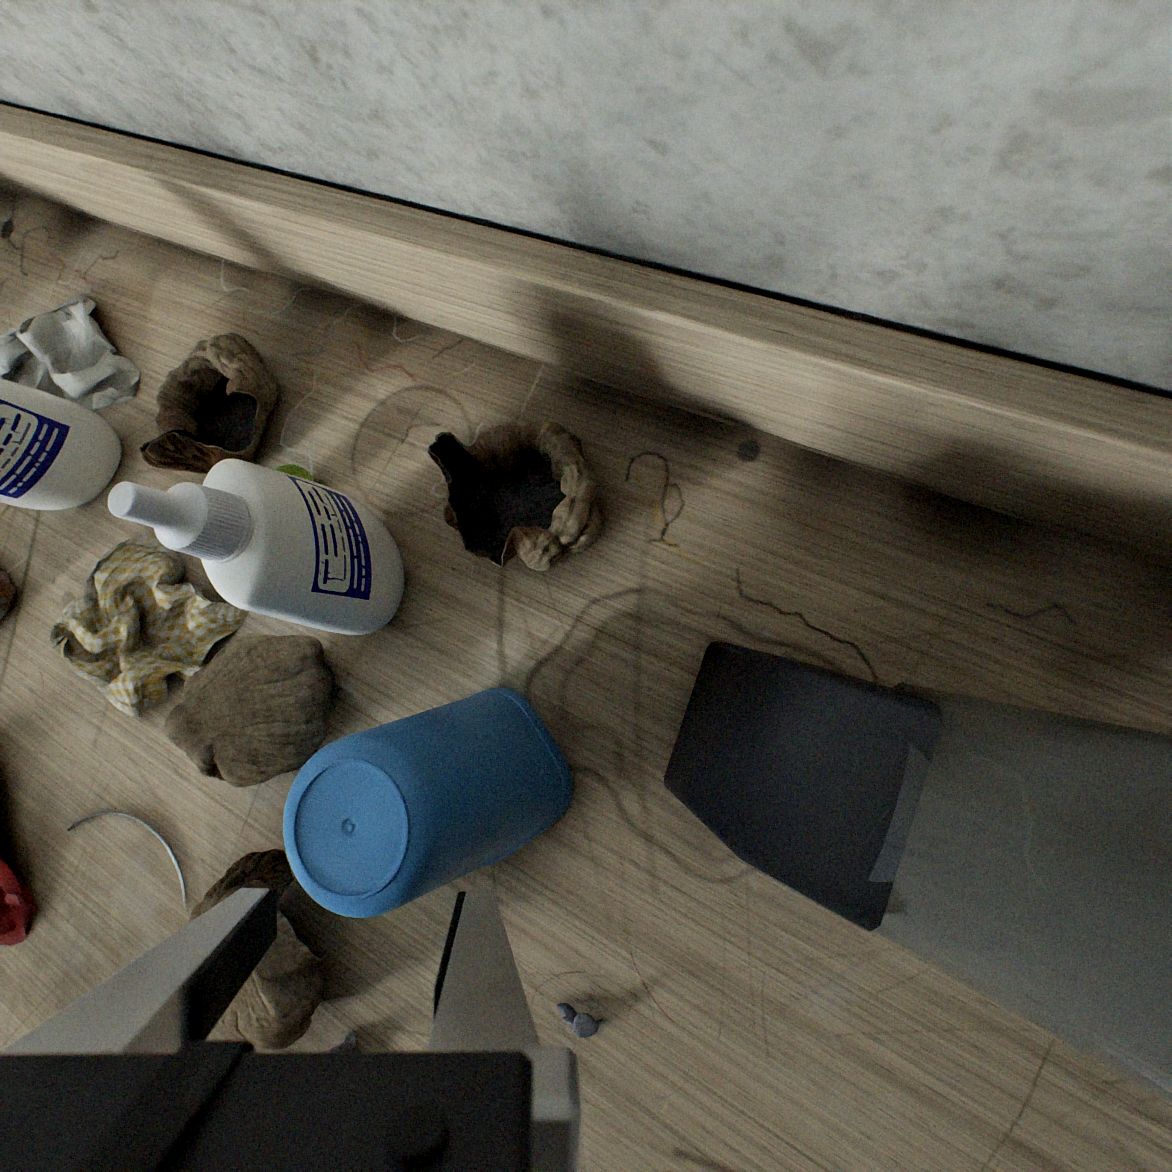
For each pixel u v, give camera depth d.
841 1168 0.210
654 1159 0.227
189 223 0.317
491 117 0.170
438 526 0.289
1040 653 0.215
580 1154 0.234
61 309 0.378
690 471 0.259
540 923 0.250
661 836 0.242
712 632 0.248
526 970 0.249
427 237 0.228
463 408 0.294
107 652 0.329
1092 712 0.209
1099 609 0.212
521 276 0.215
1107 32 0.093
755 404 0.230
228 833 0.297
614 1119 0.232
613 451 0.270
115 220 0.374
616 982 0.239
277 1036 0.246
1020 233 0.133
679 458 0.261
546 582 0.270
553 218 0.204
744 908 0.230
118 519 0.346
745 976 0.227
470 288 0.241
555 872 0.251
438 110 0.177
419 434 0.299
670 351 0.218
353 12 0.155
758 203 0.158
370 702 0.286
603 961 0.241
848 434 0.220
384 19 0.153
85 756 0.329
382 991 0.265
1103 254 0.129
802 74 0.120
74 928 0.315
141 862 0.309
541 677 0.265
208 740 0.262
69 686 0.339
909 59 0.109
